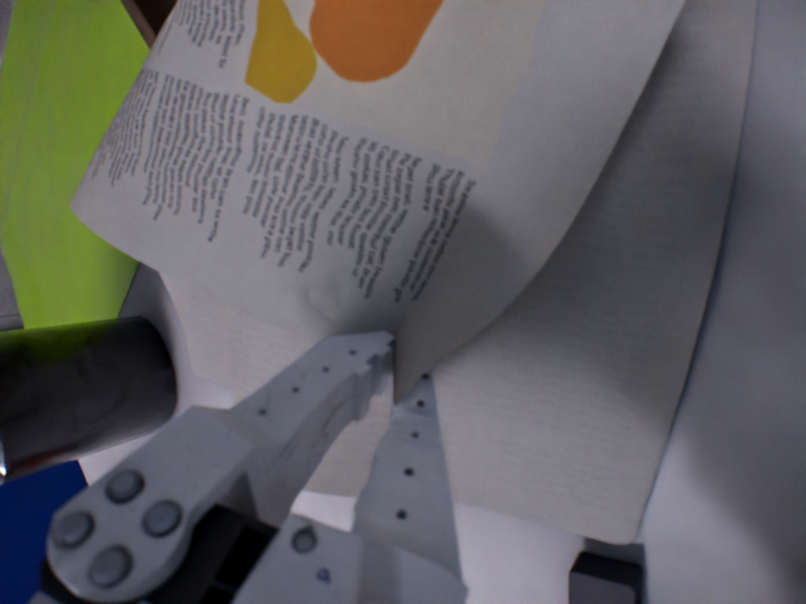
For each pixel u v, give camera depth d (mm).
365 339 130
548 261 128
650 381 123
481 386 140
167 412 280
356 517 86
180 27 133
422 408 111
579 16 99
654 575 130
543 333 132
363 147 128
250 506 95
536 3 101
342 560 73
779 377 108
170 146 141
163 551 68
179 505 74
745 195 108
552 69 106
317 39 119
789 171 102
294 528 77
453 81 115
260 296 138
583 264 125
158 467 79
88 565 65
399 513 88
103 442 253
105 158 158
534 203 114
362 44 117
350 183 131
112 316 325
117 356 256
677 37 111
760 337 110
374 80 121
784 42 99
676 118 113
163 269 147
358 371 119
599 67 102
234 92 130
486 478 146
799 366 105
